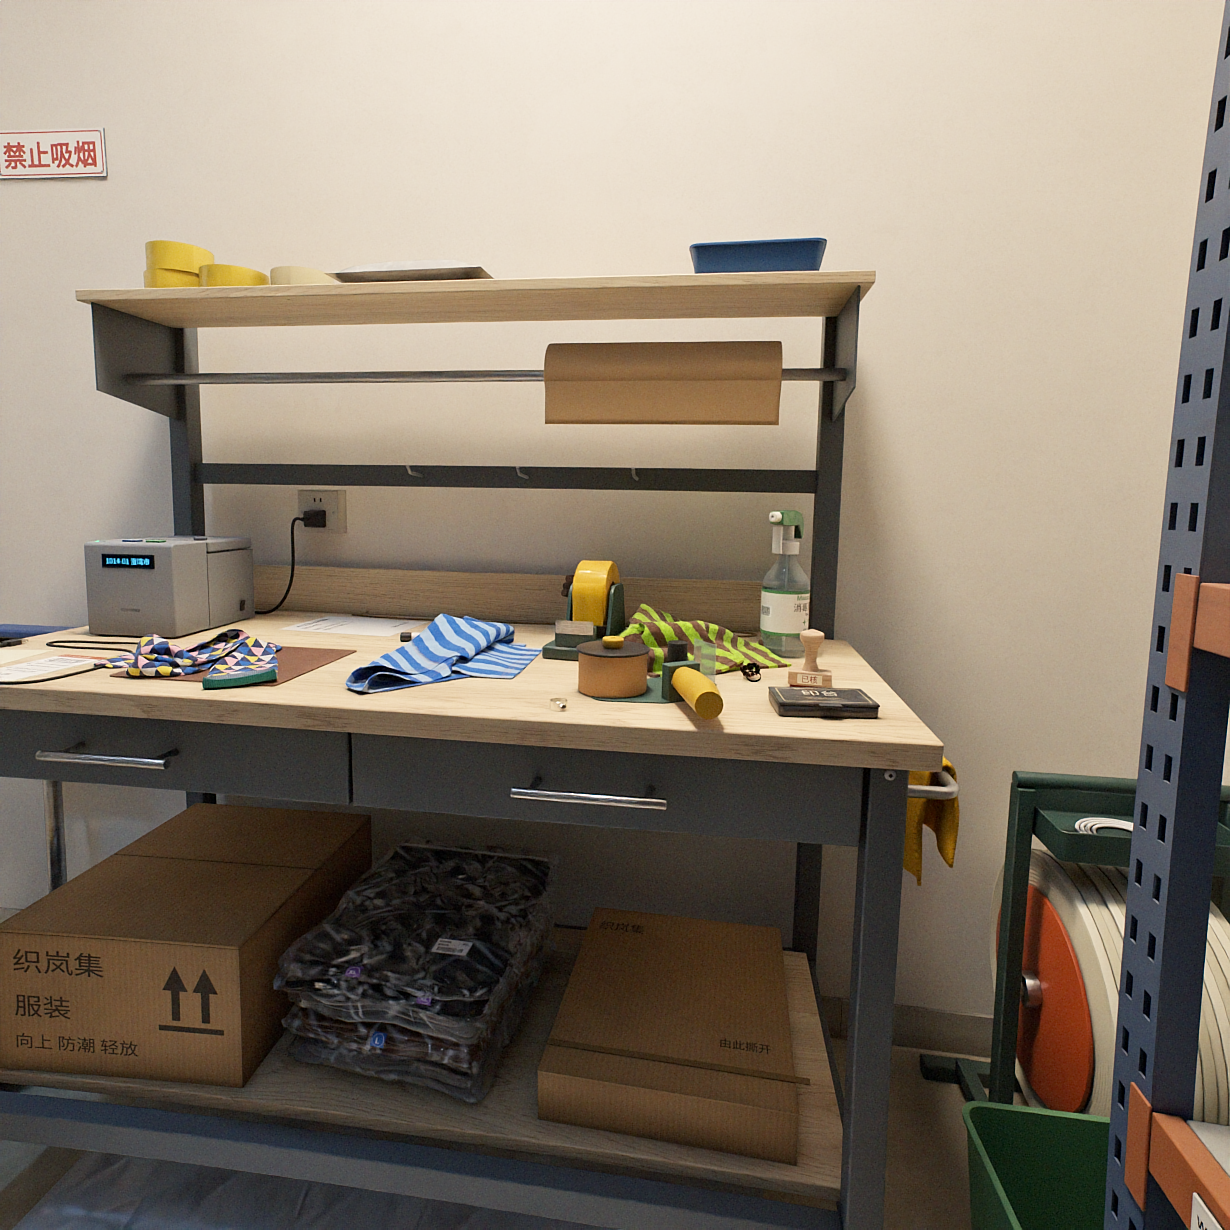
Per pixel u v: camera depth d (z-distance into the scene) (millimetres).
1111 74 1168
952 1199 1078
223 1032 977
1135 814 610
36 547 1536
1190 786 557
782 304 1118
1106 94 1172
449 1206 1048
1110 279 1197
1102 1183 871
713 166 1267
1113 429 1219
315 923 1165
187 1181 1084
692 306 1141
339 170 1362
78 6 1402
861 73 1219
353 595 1405
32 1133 967
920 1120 1209
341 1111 947
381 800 844
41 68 1425
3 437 1520
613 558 1362
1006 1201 766
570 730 759
